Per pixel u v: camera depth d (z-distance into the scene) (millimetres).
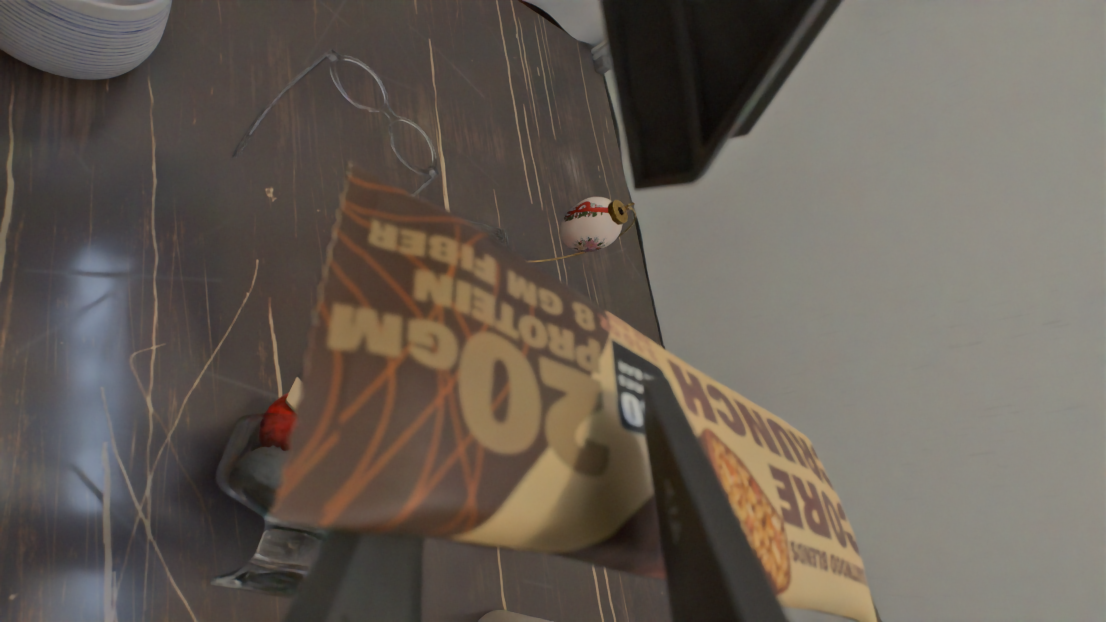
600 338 115
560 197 726
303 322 425
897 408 619
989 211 577
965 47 602
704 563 67
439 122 598
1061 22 555
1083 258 530
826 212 681
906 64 636
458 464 78
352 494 68
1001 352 565
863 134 666
